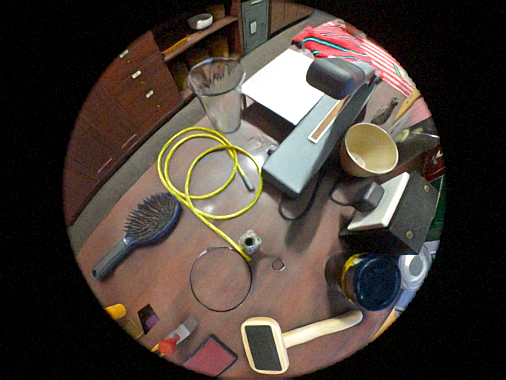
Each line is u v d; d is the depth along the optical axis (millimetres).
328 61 115
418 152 248
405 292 972
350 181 322
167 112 1335
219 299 264
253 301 262
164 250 288
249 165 335
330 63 114
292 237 292
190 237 295
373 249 231
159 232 278
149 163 1301
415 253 160
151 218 280
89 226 1150
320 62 115
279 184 285
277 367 203
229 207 310
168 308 259
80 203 1117
